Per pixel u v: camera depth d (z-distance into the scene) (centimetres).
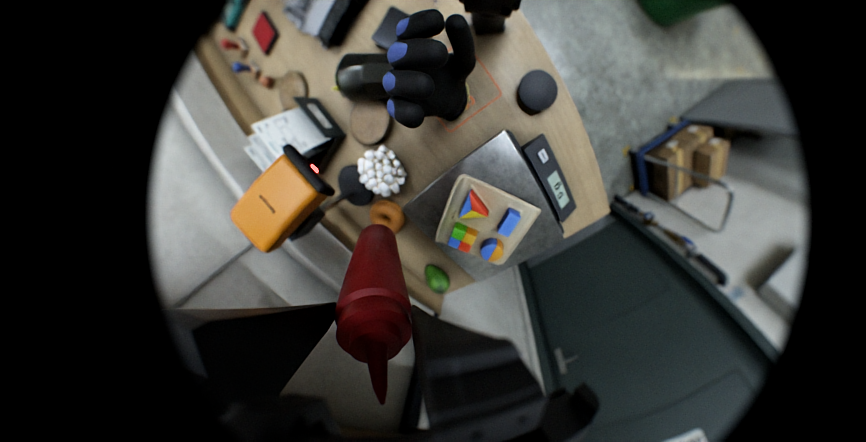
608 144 108.5
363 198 36.7
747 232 41.1
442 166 34.4
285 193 11.7
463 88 20.9
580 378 67.0
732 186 58.2
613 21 61.9
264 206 10.5
